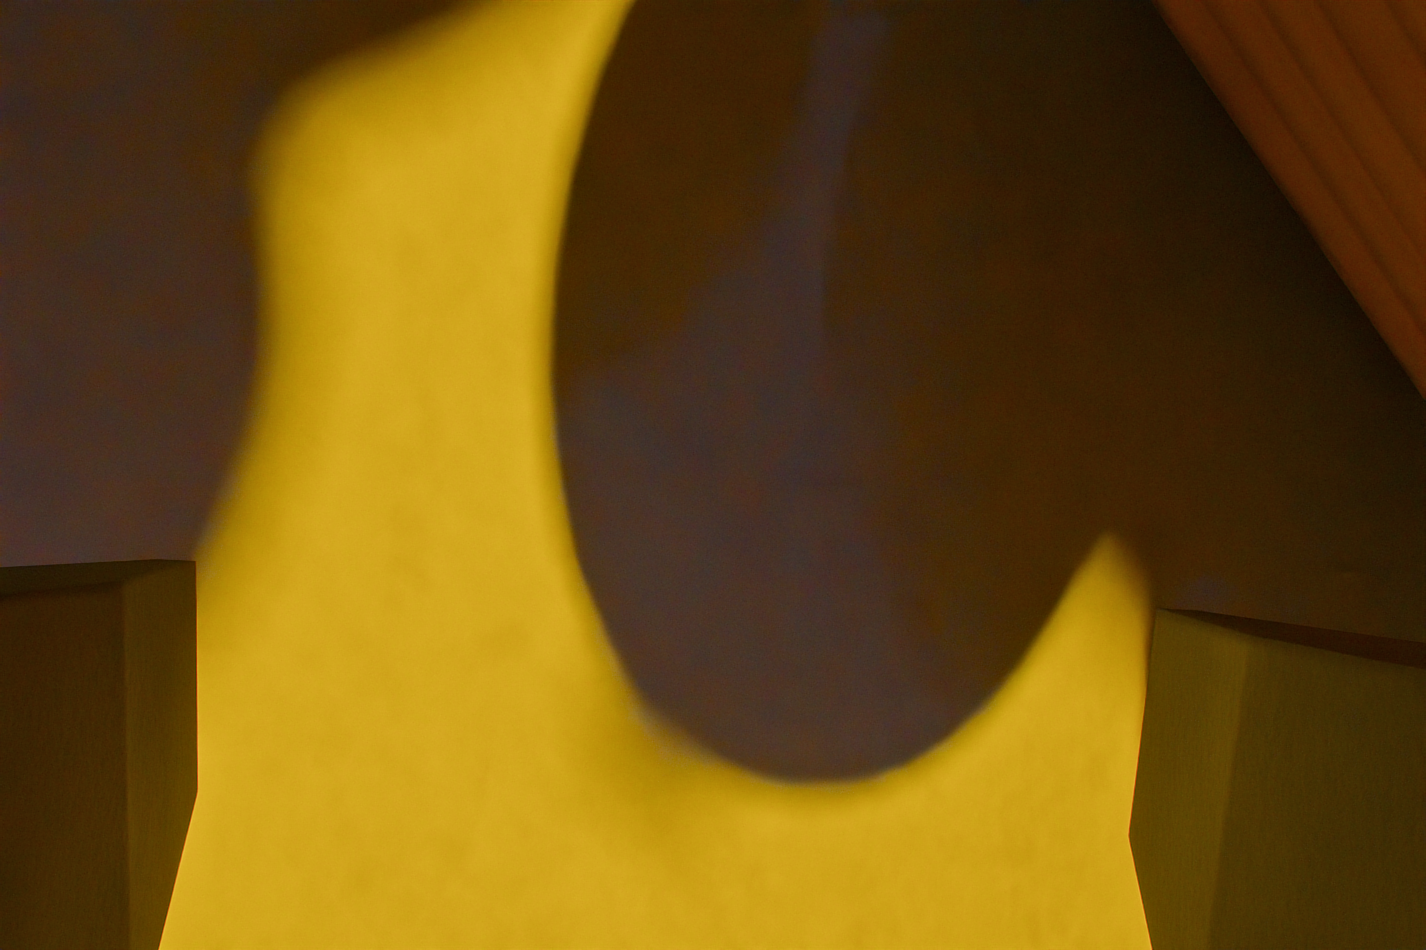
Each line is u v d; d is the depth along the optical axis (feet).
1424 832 0.260
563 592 0.708
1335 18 0.743
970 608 0.856
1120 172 0.886
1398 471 1.077
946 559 0.842
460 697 0.684
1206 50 0.787
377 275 0.641
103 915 0.307
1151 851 0.351
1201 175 0.926
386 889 0.674
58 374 0.575
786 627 0.784
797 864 0.805
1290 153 0.824
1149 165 0.899
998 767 0.883
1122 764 0.944
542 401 0.691
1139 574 0.934
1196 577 0.965
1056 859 0.919
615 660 0.728
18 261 0.563
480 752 0.693
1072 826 0.924
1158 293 0.916
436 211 0.653
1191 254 0.929
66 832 0.291
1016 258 0.847
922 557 0.832
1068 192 0.864
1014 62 0.830
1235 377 0.965
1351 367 1.033
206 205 0.599
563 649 0.711
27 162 0.561
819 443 0.783
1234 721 0.309
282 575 0.632
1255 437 0.983
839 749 0.813
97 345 0.582
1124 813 0.950
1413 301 0.882
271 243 0.615
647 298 0.716
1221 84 0.802
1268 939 0.298
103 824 0.303
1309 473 1.019
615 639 0.727
